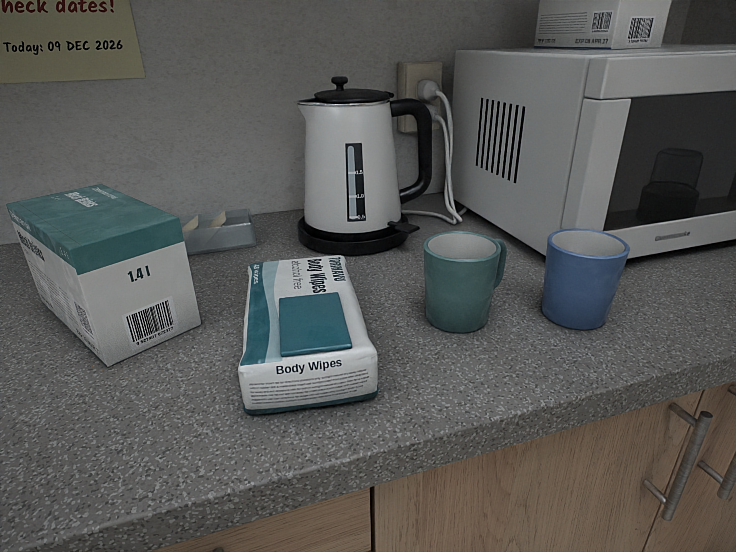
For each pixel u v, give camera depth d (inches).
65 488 13.79
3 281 25.78
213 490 13.64
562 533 23.81
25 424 16.12
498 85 27.86
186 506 13.33
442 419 16.00
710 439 24.52
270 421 16.05
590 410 17.45
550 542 23.81
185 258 19.93
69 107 28.91
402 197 30.57
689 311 21.85
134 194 32.12
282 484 14.14
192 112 31.13
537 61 24.34
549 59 23.49
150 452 14.94
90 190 22.87
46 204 21.02
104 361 18.75
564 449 20.76
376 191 27.26
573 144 22.92
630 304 22.49
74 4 26.84
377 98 25.76
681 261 26.56
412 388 17.42
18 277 26.19
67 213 19.88
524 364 18.57
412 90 33.45
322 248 28.13
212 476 14.08
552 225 25.21
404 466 15.52
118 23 27.83
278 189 35.06
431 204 36.19
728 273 25.17
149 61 29.20
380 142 26.58
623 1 25.50
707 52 23.08
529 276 25.25
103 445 15.23
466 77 31.07
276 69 31.62
